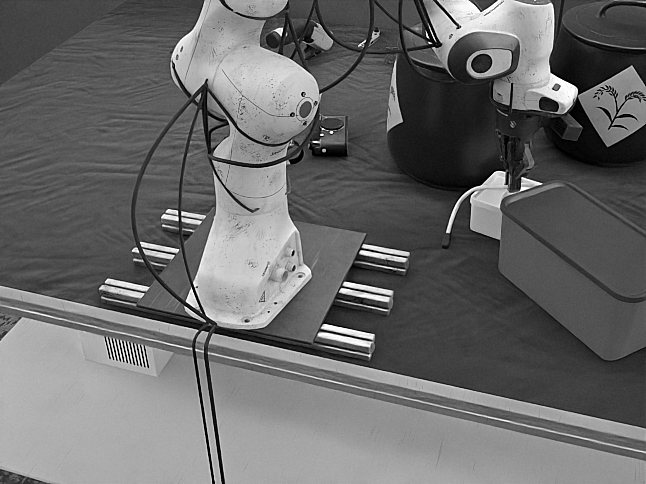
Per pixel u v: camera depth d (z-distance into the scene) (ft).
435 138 5.057
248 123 3.727
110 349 6.914
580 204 4.429
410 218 5.113
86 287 4.626
